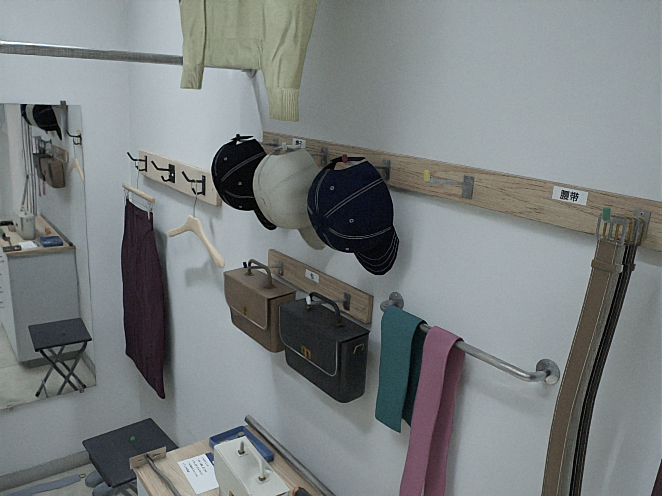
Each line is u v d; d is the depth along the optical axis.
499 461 0.997
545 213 0.850
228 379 1.871
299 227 1.234
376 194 1.016
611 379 0.812
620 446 0.811
